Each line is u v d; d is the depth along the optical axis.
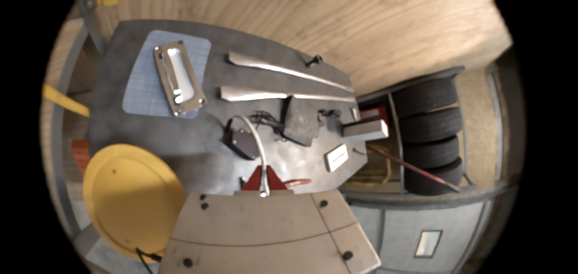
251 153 0.236
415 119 0.814
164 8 0.155
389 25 0.306
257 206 0.087
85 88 0.154
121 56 0.119
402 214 1.259
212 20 0.248
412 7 0.198
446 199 0.810
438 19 0.193
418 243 0.922
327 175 0.407
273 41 0.371
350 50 0.478
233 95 0.250
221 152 0.230
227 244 0.056
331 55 0.512
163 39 0.177
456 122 0.548
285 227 0.073
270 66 0.323
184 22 0.207
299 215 0.082
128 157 0.078
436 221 0.821
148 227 0.073
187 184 0.181
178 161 0.180
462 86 0.686
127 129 0.130
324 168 0.403
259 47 0.332
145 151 0.092
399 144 1.017
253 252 0.054
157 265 0.090
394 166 1.477
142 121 0.150
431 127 0.690
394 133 1.483
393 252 1.194
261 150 0.158
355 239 0.061
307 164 0.359
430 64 0.562
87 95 0.170
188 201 0.079
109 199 0.051
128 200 0.068
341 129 0.514
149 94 0.160
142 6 0.115
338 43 0.430
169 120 0.181
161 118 0.172
